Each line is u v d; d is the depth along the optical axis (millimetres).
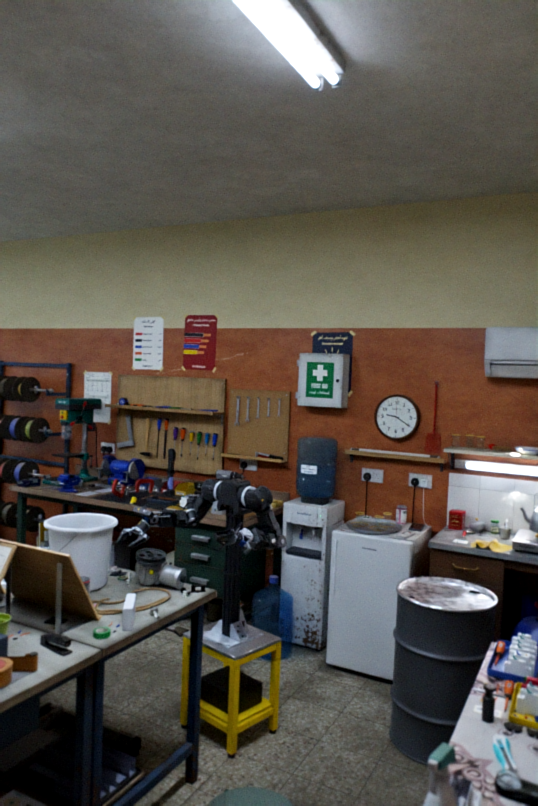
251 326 4581
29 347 5645
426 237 3980
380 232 4119
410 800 2610
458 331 3898
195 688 2633
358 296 4197
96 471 5271
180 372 4881
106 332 5223
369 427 4177
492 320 3804
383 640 3587
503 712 1880
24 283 5661
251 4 1881
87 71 2437
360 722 3194
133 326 5089
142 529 3051
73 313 5391
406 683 2927
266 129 2931
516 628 3487
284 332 4457
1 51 2310
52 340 5512
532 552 3361
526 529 3731
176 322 4891
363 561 3634
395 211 4070
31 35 2191
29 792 2275
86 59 2343
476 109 2629
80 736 2051
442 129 2848
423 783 2725
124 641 2156
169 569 2658
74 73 2458
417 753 2879
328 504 4086
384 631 3583
